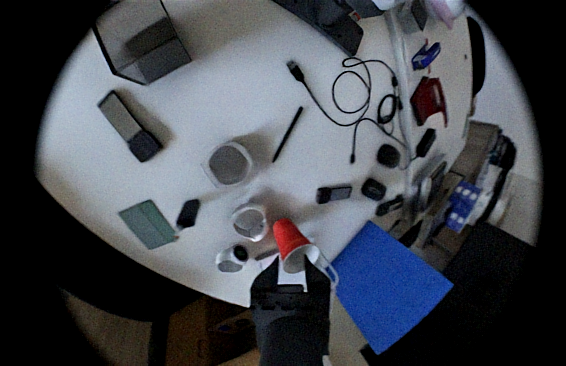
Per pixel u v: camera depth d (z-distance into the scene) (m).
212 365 0.742
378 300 0.355
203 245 0.290
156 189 0.212
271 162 0.277
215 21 0.151
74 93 0.103
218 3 0.139
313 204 0.365
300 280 0.467
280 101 0.237
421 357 0.396
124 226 0.207
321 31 0.203
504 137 0.813
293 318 0.120
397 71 0.302
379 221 0.558
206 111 0.201
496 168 0.704
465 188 0.712
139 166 0.188
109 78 0.124
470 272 0.528
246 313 1.039
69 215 0.163
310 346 0.093
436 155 0.537
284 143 0.265
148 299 0.240
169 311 0.261
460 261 0.602
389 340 0.275
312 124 0.277
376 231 0.469
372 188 0.400
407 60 0.271
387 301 0.337
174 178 0.219
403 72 0.295
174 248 0.265
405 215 0.658
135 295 0.223
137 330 0.822
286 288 0.141
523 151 0.707
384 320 0.314
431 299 0.265
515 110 0.643
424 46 0.265
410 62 0.277
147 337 0.853
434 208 0.751
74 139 0.125
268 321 0.124
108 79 0.123
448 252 0.902
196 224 0.266
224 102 0.206
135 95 0.150
